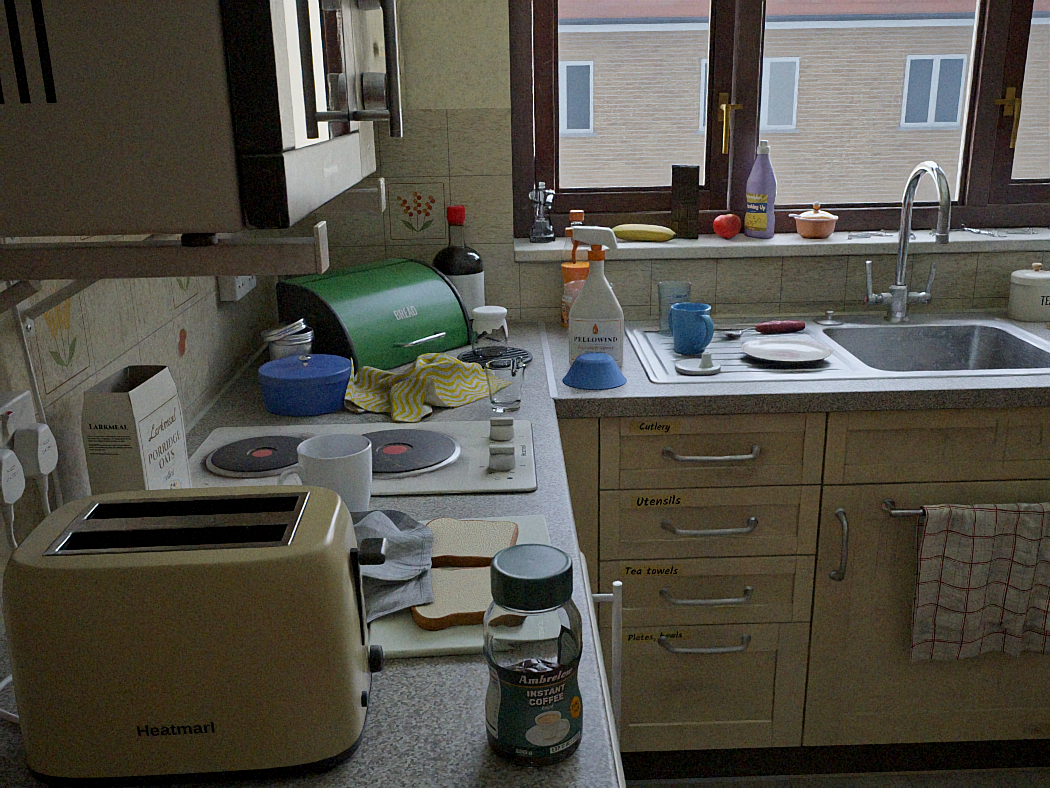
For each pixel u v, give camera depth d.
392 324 1.917
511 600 0.746
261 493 0.841
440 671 0.915
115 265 0.670
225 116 0.610
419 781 0.770
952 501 1.810
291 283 1.880
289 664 0.741
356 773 0.780
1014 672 1.933
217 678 0.737
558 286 2.266
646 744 1.951
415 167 2.177
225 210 0.627
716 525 1.821
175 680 0.735
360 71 0.966
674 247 2.235
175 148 0.615
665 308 2.288
